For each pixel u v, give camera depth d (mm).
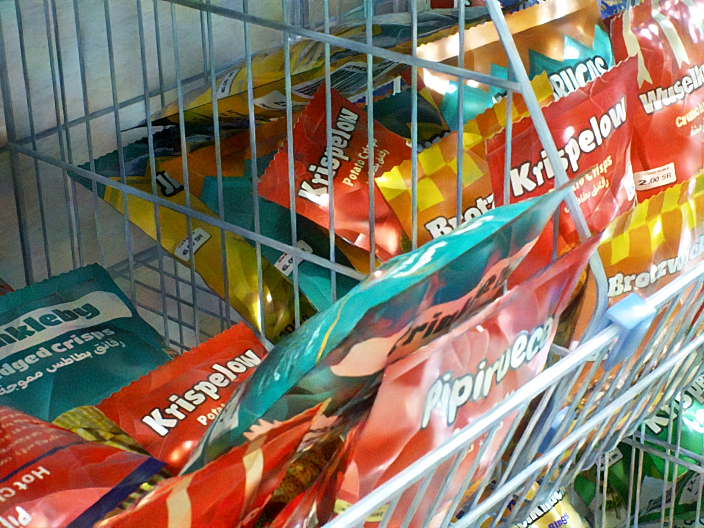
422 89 1073
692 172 960
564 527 1219
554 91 1006
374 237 875
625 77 861
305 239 1045
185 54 1304
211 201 1063
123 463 715
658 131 937
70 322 960
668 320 896
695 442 1447
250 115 904
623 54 918
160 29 1274
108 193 1133
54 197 1236
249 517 700
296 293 935
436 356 670
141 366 933
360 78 1051
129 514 613
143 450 881
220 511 669
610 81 852
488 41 1009
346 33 1065
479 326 691
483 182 885
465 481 733
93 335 949
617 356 772
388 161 978
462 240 690
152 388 891
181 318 1295
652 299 787
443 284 672
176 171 1077
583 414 832
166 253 1234
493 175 811
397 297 633
